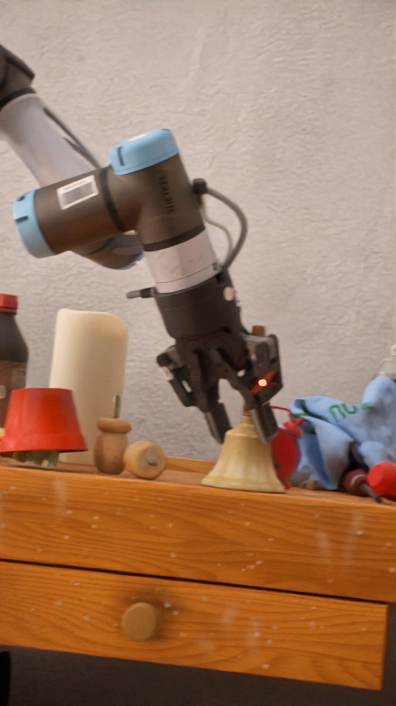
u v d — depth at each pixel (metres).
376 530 1.135
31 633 1.163
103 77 1.713
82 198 1.113
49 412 1.195
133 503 1.160
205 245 1.128
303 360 1.656
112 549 1.159
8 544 1.170
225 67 1.699
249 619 1.143
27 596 1.166
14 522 1.171
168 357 1.206
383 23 1.679
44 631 1.162
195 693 1.635
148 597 1.154
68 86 1.717
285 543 1.143
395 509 1.135
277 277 1.666
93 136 1.708
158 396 1.671
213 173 1.689
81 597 1.161
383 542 1.134
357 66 1.678
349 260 1.660
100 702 1.644
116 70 1.712
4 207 1.715
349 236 1.663
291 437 1.263
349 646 1.132
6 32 1.734
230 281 1.146
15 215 1.130
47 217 1.120
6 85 1.258
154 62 1.709
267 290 1.666
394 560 1.132
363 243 1.659
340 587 1.135
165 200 1.102
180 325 1.135
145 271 1.688
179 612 1.150
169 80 1.706
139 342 1.682
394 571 1.131
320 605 1.137
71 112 1.713
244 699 1.628
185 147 1.696
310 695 1.620
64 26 1.726
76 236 1.127
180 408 1.668
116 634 1.154
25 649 1.664
